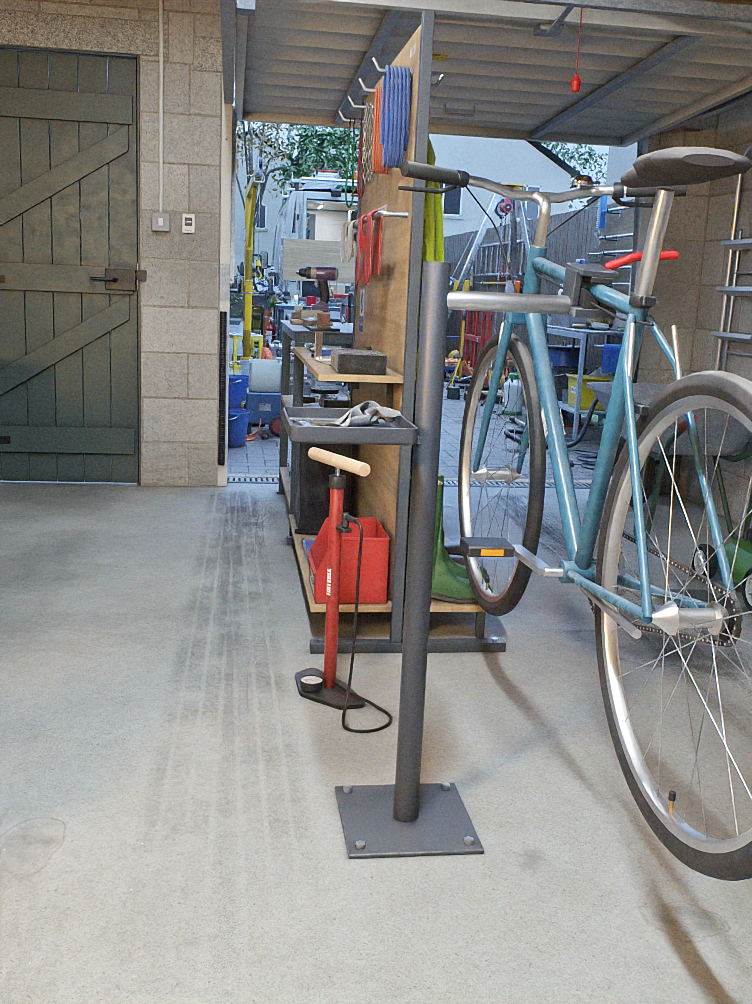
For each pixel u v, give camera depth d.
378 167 2.987
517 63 3.885
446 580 2.928
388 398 2.924
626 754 1.564
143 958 1.536
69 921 1.616
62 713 2.378
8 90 4.532
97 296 4.802
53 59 4.549
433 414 1.775
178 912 1.652
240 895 1.705
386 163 2.710
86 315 4.814
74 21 4.497
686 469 5.297
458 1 3.153
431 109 4.737
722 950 1.616
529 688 2.656
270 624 3.062
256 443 6.466
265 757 2.205
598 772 2.204
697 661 2.910
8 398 4.847
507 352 2.283
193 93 4.636
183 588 3.378
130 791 2.033
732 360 4.826
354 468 2.365
